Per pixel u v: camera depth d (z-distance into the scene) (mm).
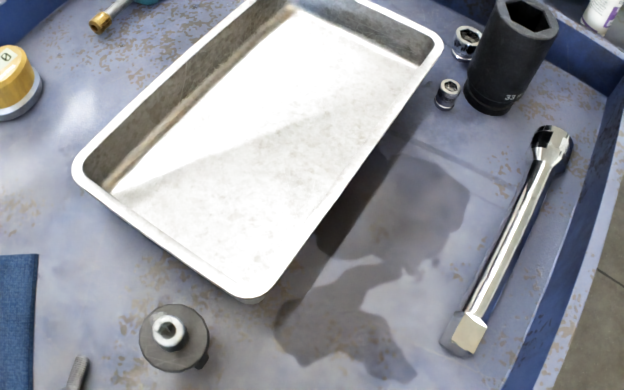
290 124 392
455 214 371
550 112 430
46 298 317
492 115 419
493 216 372
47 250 335
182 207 351
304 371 308
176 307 287
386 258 350
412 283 342
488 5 458
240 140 382
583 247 312
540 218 374
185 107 394
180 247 295
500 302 338
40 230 342
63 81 412
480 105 415
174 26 451
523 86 383
